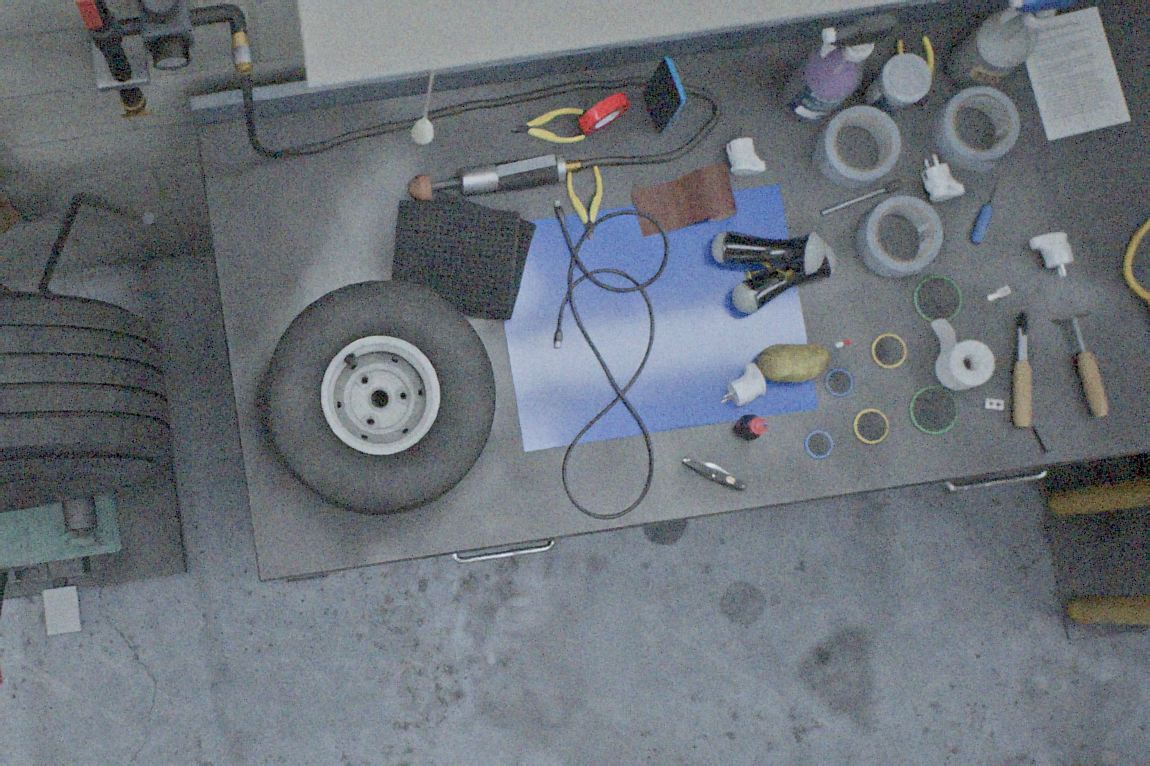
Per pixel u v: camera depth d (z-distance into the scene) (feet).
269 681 9.808
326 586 9.859
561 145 7.086
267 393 6.608
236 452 9.938
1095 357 6.987
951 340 6.872
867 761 9.744
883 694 9.781
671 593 9.844
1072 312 7.005
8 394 5.615
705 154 7.078
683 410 6.968
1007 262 7.027
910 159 7.071
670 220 7.043
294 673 9.812
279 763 9.763
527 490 6.947
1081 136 7.076
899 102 6.790
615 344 6.996
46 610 9.365
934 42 7.119
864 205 7.054
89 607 9.856
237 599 9.855
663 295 7.015
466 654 9.817
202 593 9.860
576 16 3.237
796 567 9.854
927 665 9.795
